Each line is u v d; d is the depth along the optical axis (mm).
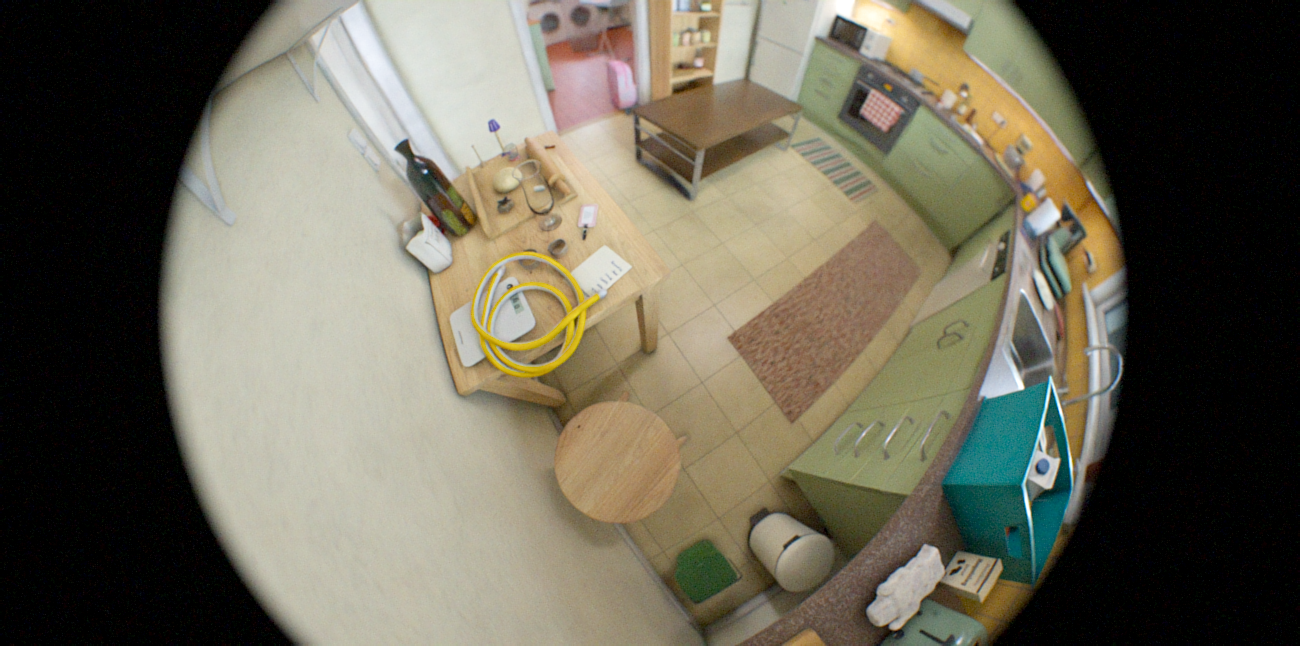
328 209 341
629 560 862
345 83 765
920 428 536
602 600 511
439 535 284
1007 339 409
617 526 1006
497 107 1618
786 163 1944
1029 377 457
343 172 411
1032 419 186
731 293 1497
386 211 598
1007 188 832
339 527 144
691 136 1397
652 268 701
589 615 420
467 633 178
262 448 99
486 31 1096
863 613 233
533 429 936
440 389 538
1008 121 699
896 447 564
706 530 1039
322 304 281
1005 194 868
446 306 679
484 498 452
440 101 1319
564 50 3328
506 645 206
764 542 857
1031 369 460
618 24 3721
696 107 1543
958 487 272
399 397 391
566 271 682
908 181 1634
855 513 615
